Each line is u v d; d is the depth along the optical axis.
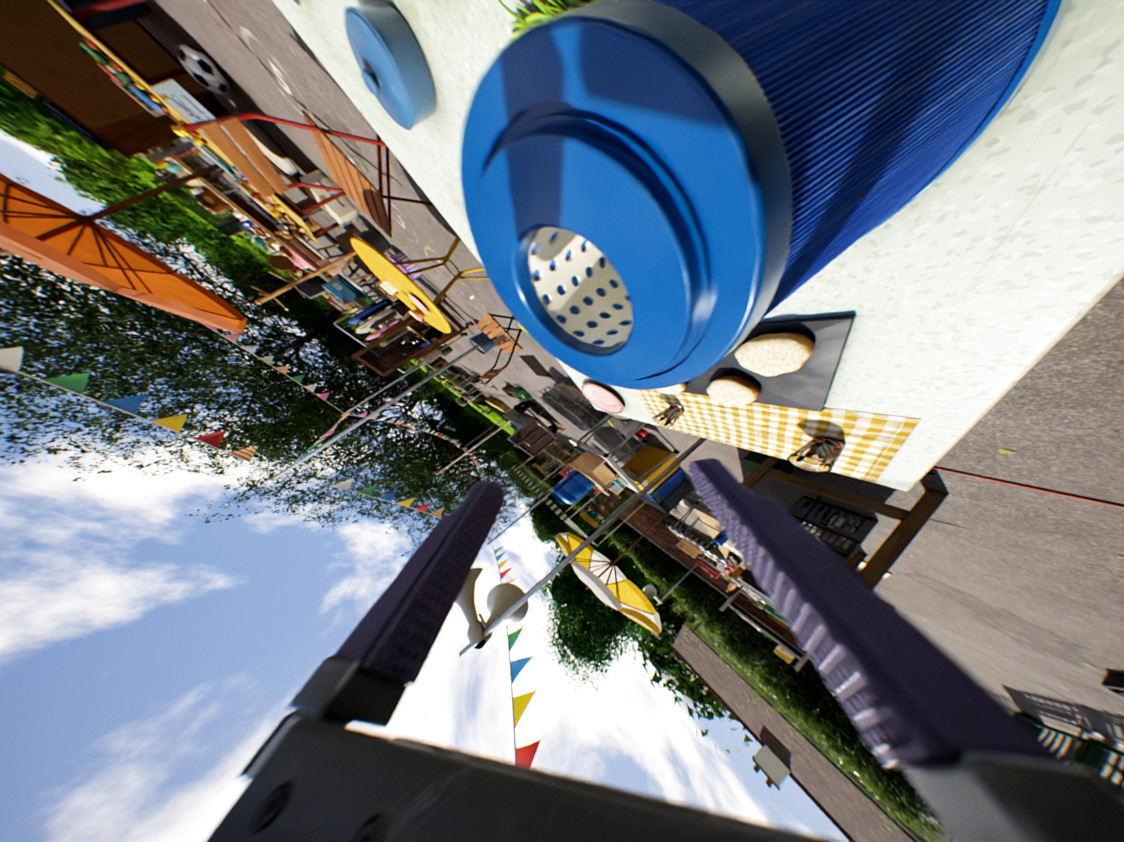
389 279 1.368
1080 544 0.881
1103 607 1.033
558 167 0.077
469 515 0.118
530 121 0.079
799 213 0.074
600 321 0.185
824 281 0.215
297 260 2.861
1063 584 1.059
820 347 0.254
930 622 2.216
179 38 1.790
